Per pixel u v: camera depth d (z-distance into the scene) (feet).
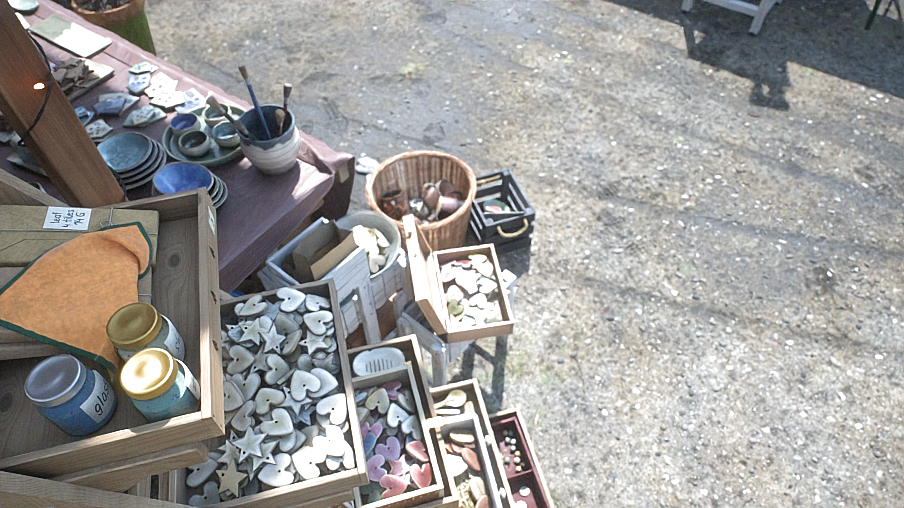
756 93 9.492
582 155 8.656
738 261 7.462
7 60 2.502
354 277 4.619
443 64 10.037
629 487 5.801
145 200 2.841
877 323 6.899
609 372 6.550
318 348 3.325
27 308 2.347
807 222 7.842
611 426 6.176
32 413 2.351
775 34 10.492
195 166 4.364
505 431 5.808
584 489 5.793
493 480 4.446
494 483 4.432
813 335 6.810
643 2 11.171
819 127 8.984
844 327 6.870
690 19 10.806
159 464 2.291
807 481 5.821
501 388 6.445
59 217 2.672
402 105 9.386
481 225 7.222
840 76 9.742
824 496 5.734
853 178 8.326
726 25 10.678
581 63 10.020
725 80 9.704
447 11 11.039
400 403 3.902
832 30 10.553
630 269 7.401
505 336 6.579
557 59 10.095
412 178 7.619
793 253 7.531
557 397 6.376
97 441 2.126
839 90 9.521
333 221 4.501
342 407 3.123
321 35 10.595
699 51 10.201
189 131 4.705
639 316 6.984
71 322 2.358
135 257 2.617
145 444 2.208
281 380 3.161
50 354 2.409
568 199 8.129
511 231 7.283
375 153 8.720
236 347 3.257
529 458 5.505
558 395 6.390
